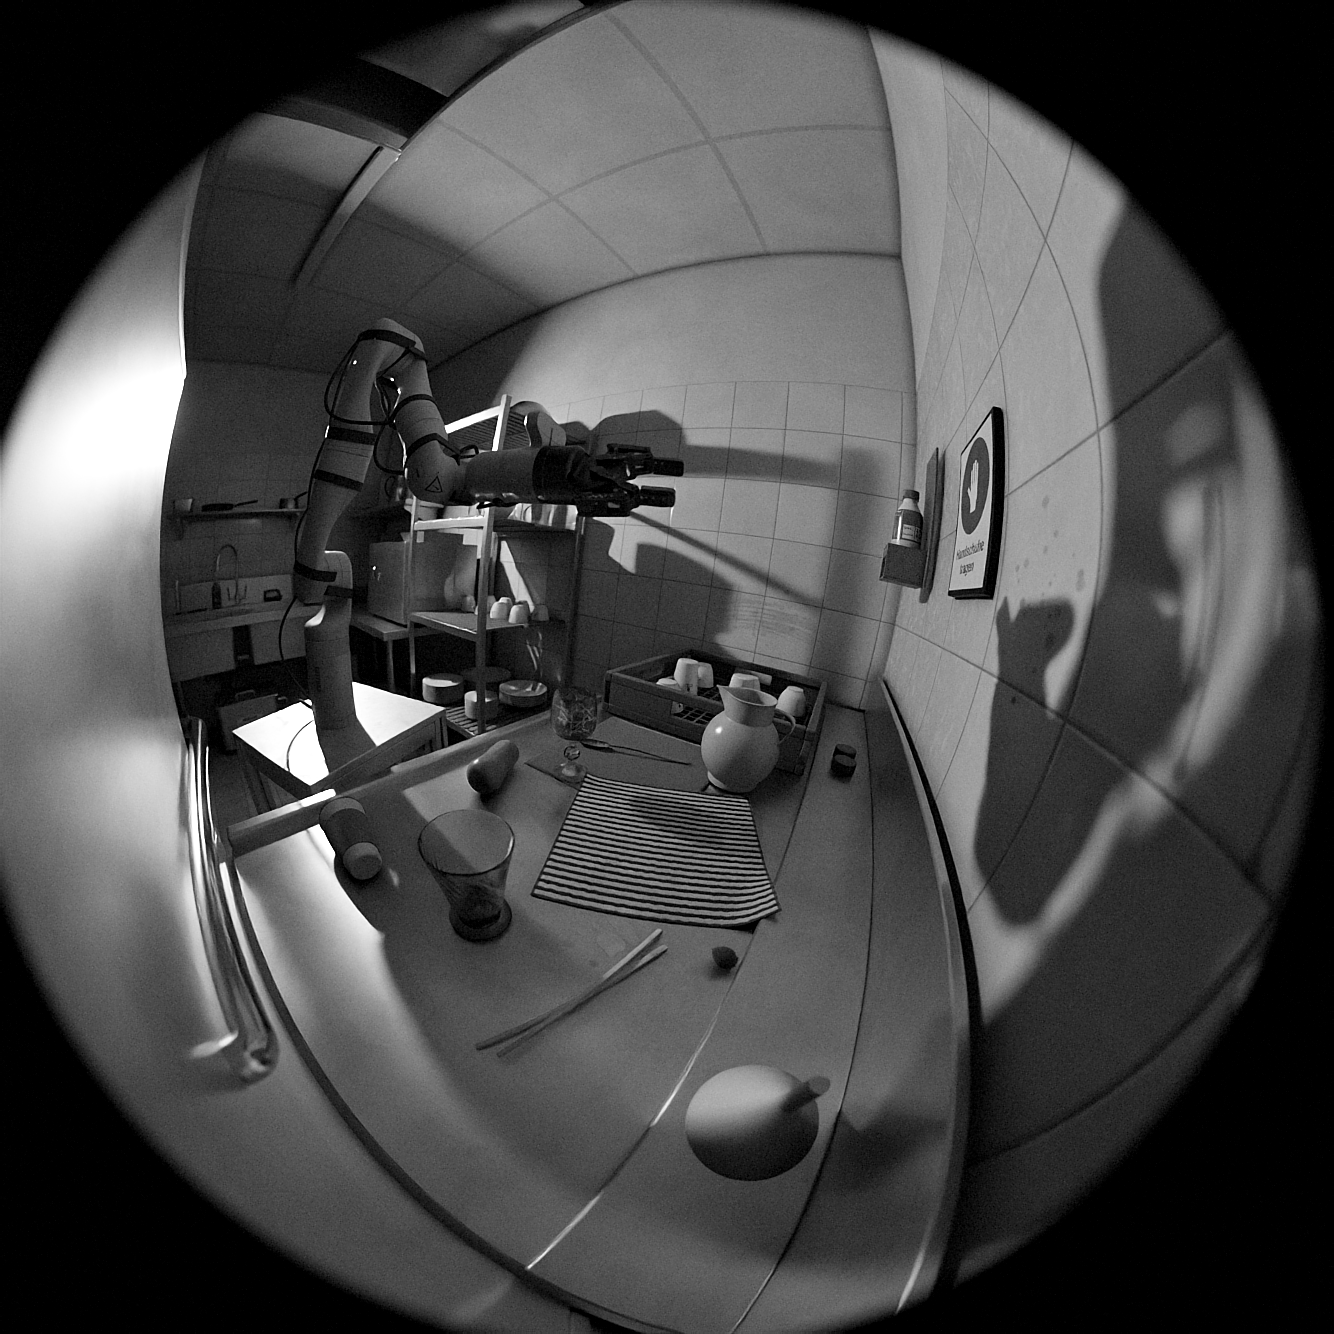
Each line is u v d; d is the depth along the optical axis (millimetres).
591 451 1443
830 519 1078
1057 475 156
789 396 1038
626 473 418
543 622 1557
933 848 265
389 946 255
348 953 228
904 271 641
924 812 325
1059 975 68
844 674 1150
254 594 1768
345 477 437
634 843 484
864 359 868
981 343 250
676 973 297
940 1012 123
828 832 511
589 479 392
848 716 1064
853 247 681
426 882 350
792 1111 113
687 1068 189
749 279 953
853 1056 183
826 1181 74
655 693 854
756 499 1185
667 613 1437
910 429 867
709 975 295
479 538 1917
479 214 652
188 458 988
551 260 1018
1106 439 85
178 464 934
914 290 572
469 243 817
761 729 605
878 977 238
